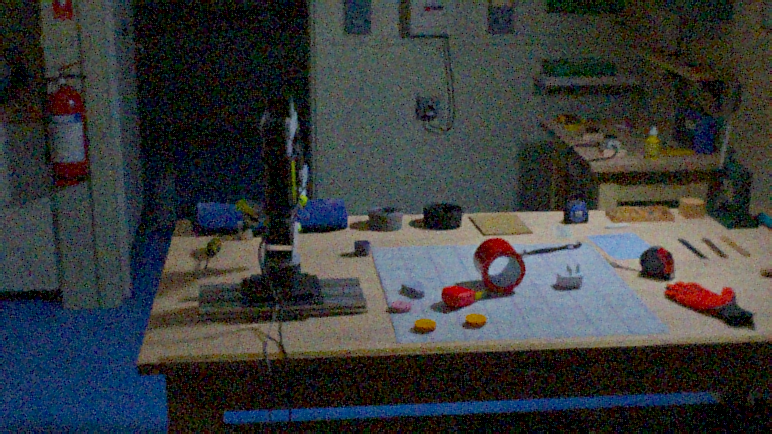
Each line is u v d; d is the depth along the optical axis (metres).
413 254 2.853
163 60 7.385
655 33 4.414
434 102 4.544
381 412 3.782
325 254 2.853
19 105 4.622
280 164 2.366
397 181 4.676
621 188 3.729
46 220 4.594
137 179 5.251
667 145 3.907
